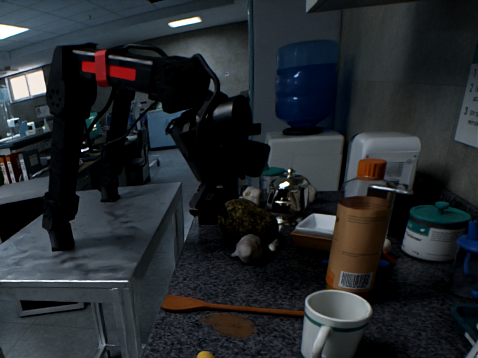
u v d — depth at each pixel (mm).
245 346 519
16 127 9560
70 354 2082
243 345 522
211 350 526
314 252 727
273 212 868
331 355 433
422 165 849
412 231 626
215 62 7087
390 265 631
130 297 717
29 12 4228
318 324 424
